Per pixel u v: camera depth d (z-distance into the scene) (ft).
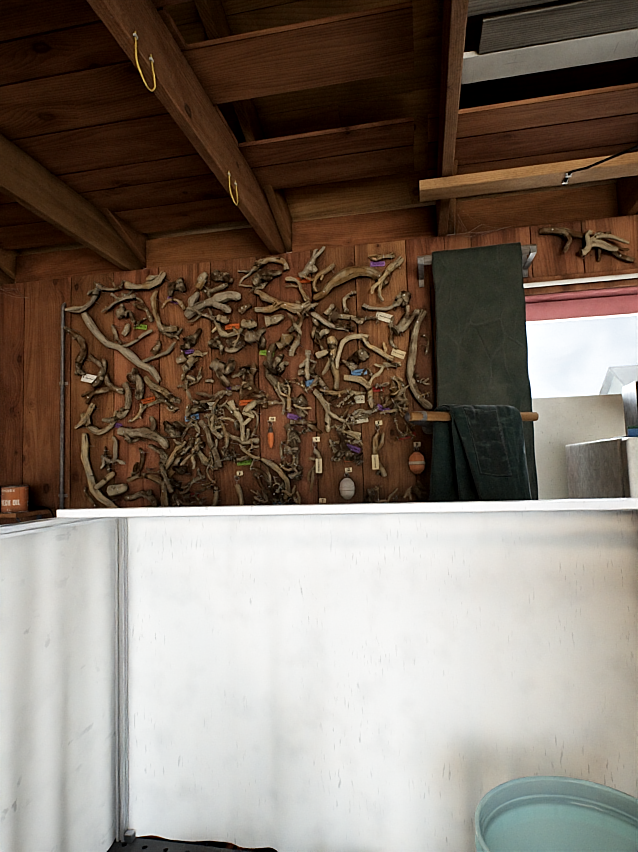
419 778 3.717
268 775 3.963
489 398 6.738
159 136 6.172
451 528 3.795
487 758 3.668
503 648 3.667
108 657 4.094
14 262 9.301
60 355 8.734
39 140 6.171
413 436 7.500
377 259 7.748
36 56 4.933
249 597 4.062
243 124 6.465
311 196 8.079
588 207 7.549
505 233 7.506
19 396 8.827
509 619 3.675
